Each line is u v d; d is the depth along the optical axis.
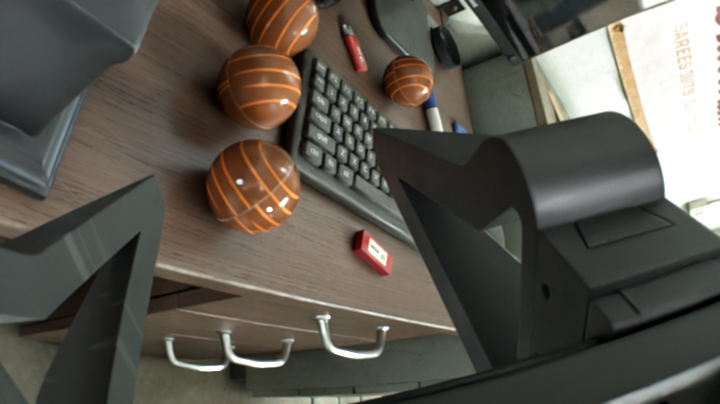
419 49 0.715
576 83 1.147
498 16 0.689
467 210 0.078
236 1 0.411
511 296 0.092
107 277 0.102
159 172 0.304
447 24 0.906
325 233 0.433
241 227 0.310
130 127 0.292
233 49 0.393
